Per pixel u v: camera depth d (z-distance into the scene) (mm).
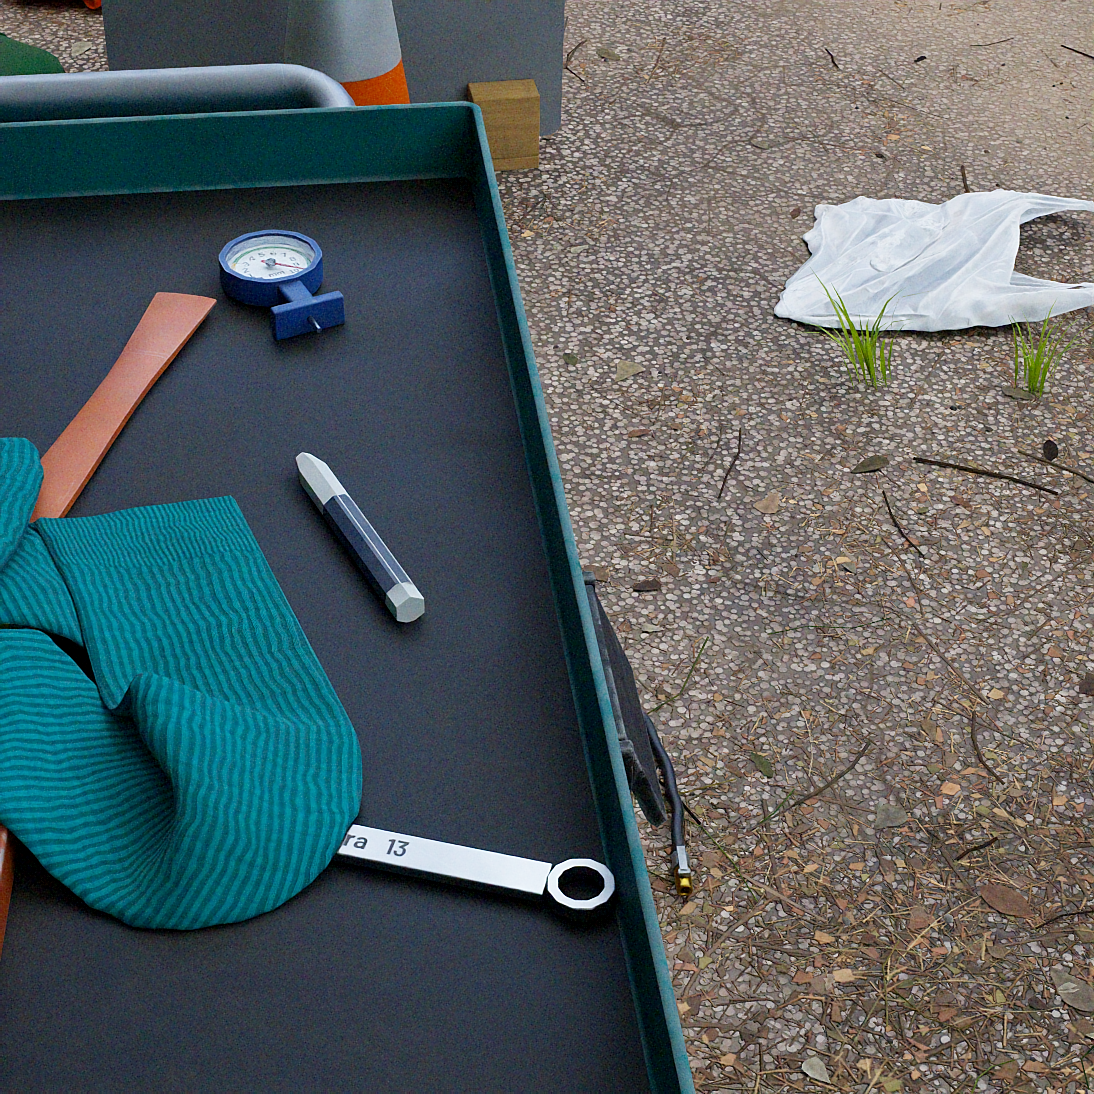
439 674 798
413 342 975
